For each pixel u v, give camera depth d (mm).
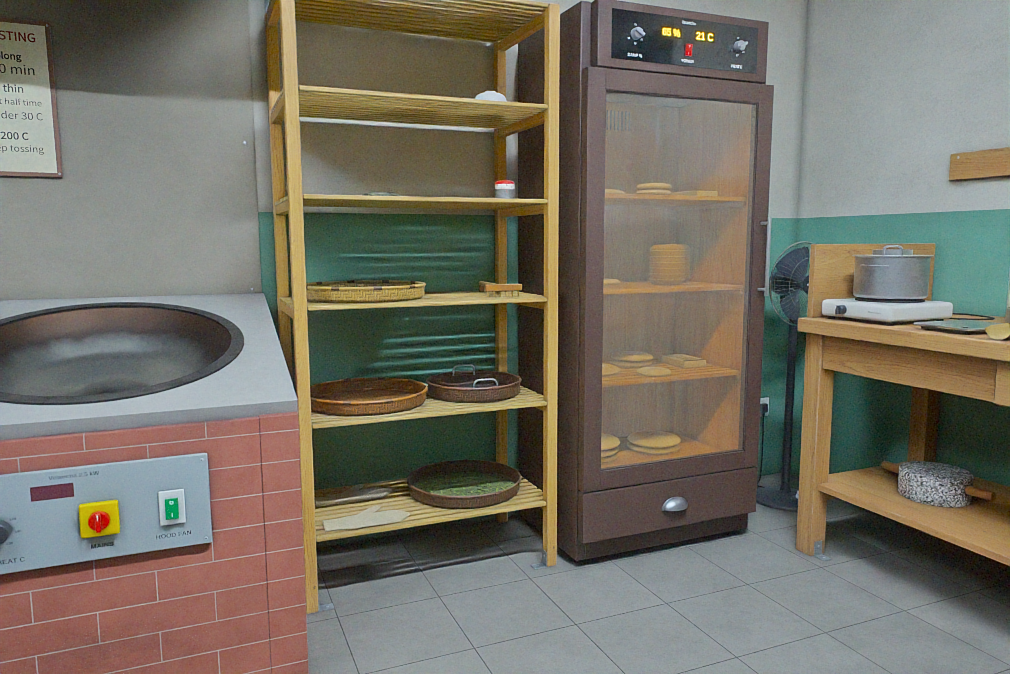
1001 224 2366
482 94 2249
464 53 2505
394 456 2578
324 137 2358
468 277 2607
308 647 1893
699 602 2119
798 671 1779
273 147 2259
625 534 2341
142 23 2118
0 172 2019
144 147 2157
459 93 2515
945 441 2585
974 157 2416
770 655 1848
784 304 2767
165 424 1548
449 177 2536
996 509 2168
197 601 1601
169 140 2180
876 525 2689
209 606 1612
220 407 1581
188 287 2248
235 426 1589
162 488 1533
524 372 2619
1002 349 1777
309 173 2353
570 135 2207
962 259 2492
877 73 2759
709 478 2449
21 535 1442
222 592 1620
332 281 2367
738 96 2312
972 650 1869
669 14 2179
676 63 2206
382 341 2512
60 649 1506
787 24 3023
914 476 2228
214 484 1586
